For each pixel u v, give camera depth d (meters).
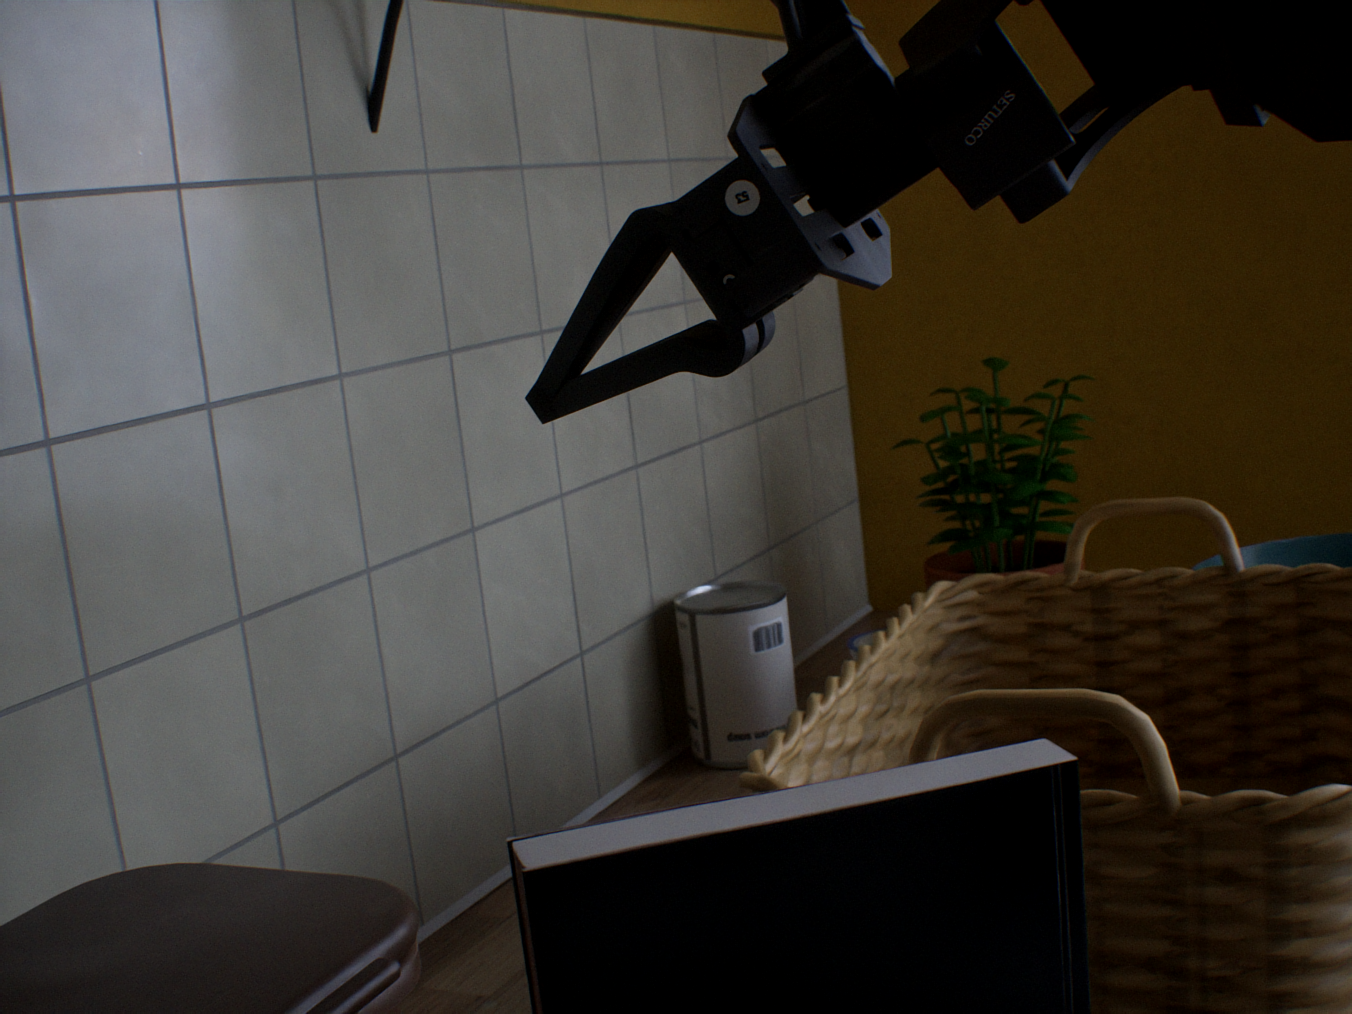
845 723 0.843
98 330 0.700
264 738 0.789
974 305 1.418
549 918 0.391
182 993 0.465
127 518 0.713
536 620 1.010
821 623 1.411
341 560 0.845
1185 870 0.628
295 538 0.814
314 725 0.822
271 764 0.792
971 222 1.405
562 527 1.040
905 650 0.939
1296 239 1.289
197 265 0.756
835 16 0.480
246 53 0.787
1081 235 1.366
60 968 0.489
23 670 0.658
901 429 1.469
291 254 0.815
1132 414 1.376
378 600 0.872
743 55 1.303
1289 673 0.952
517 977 0.834
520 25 1.010
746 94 1.306
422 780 0.901
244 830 0.773
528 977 0.416
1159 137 1.321
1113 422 1.385
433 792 0.910
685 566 1.188
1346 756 0.928
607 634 1.086
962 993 0.420
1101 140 0.468
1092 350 1.381
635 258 0.489
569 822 1.036
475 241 0.961
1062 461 1.411
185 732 0.741
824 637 1.415
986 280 1.409
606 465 1.091
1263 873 0.613
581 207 1.071
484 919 0.912
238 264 0.781
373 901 0.522
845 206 0.480
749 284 0.430
